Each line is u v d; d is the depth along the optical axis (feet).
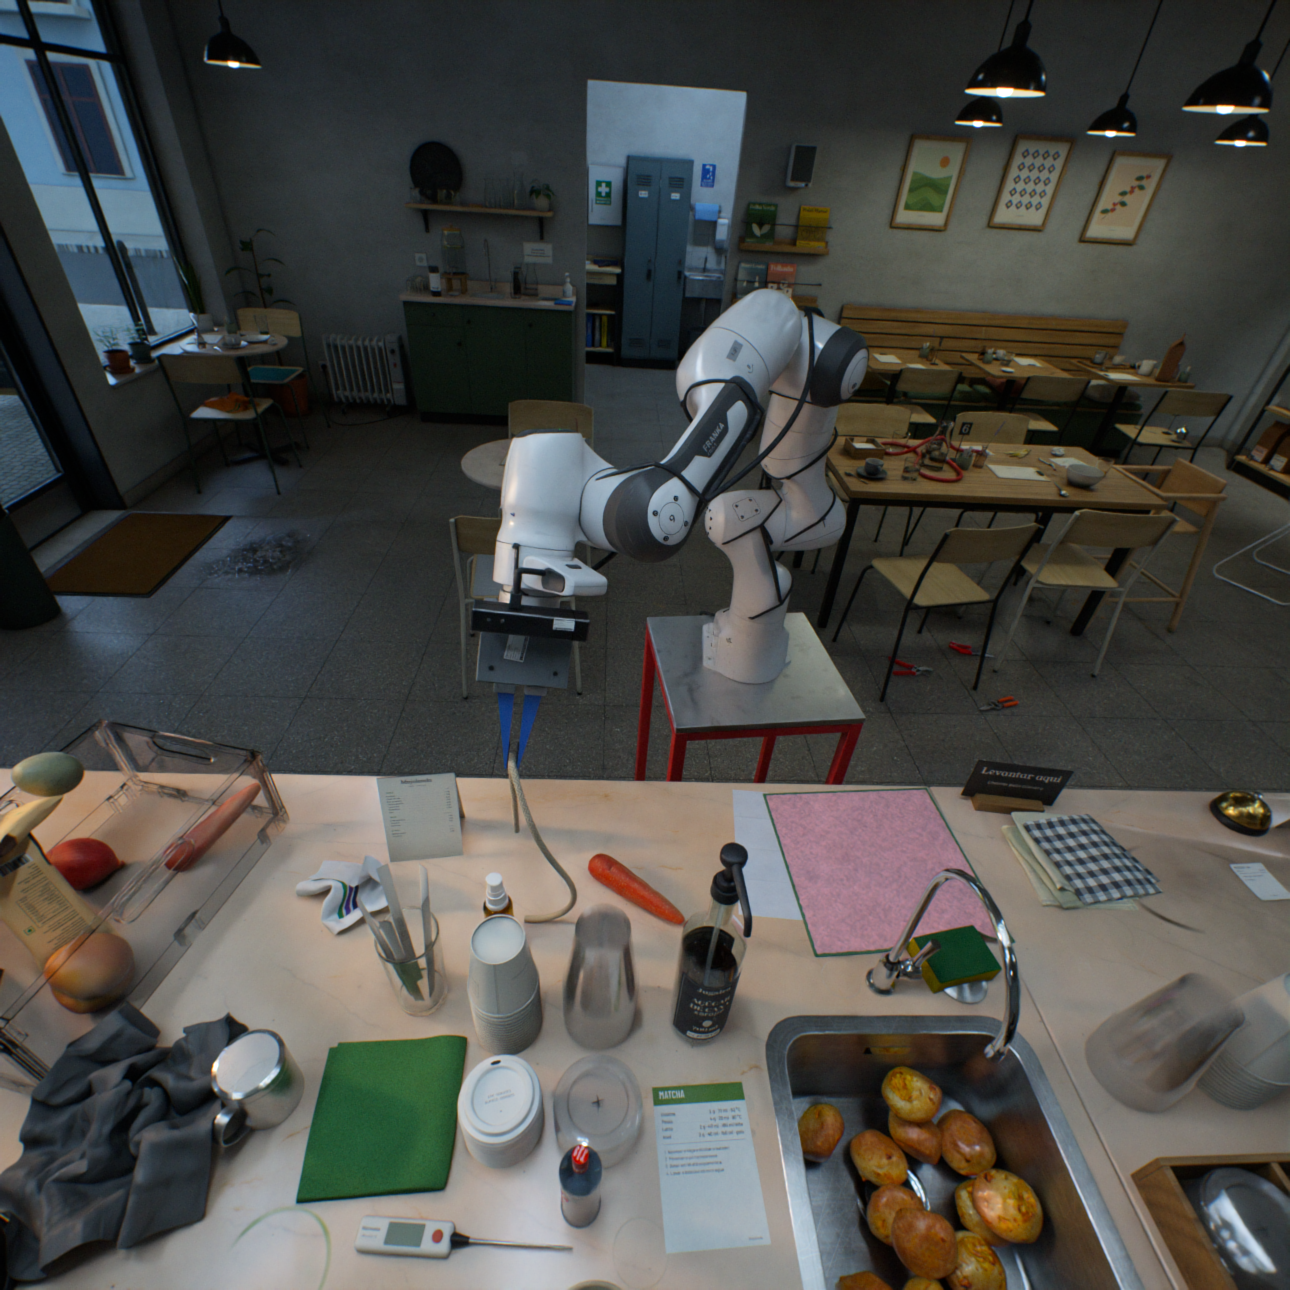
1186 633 11.471
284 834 3.366
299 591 10.949
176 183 14.521
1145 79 14.744
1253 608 12.290
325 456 15.482
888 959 2.805
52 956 2.541
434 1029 2.673
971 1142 2.781
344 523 12.914
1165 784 8.547
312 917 3.021
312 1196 2.210
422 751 8.266
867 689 9.750
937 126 15.140
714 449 2.465
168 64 13.692
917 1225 2.422
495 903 2.803
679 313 22.163
